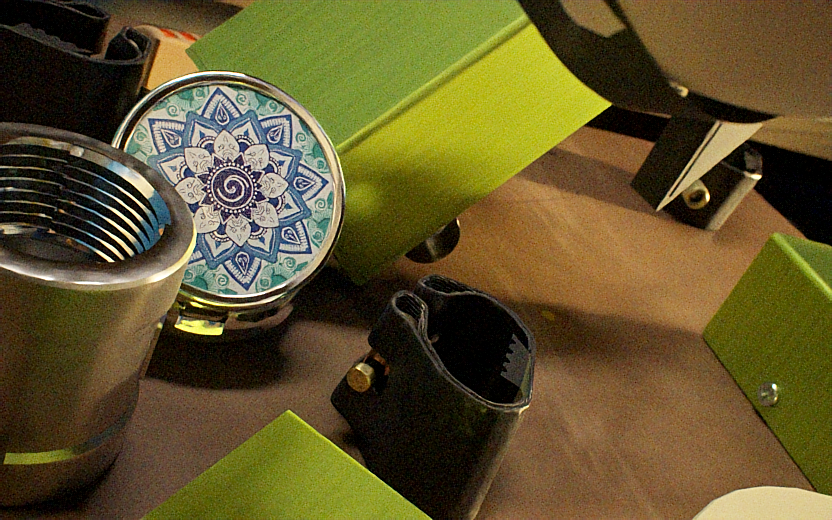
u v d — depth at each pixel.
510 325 0.203
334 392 0.200
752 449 0.255
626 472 0.223
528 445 0.216
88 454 0.151
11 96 0.221
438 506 0.181
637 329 0.283
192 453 0.173
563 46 0.085
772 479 0.247
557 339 0.260
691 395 0.265
